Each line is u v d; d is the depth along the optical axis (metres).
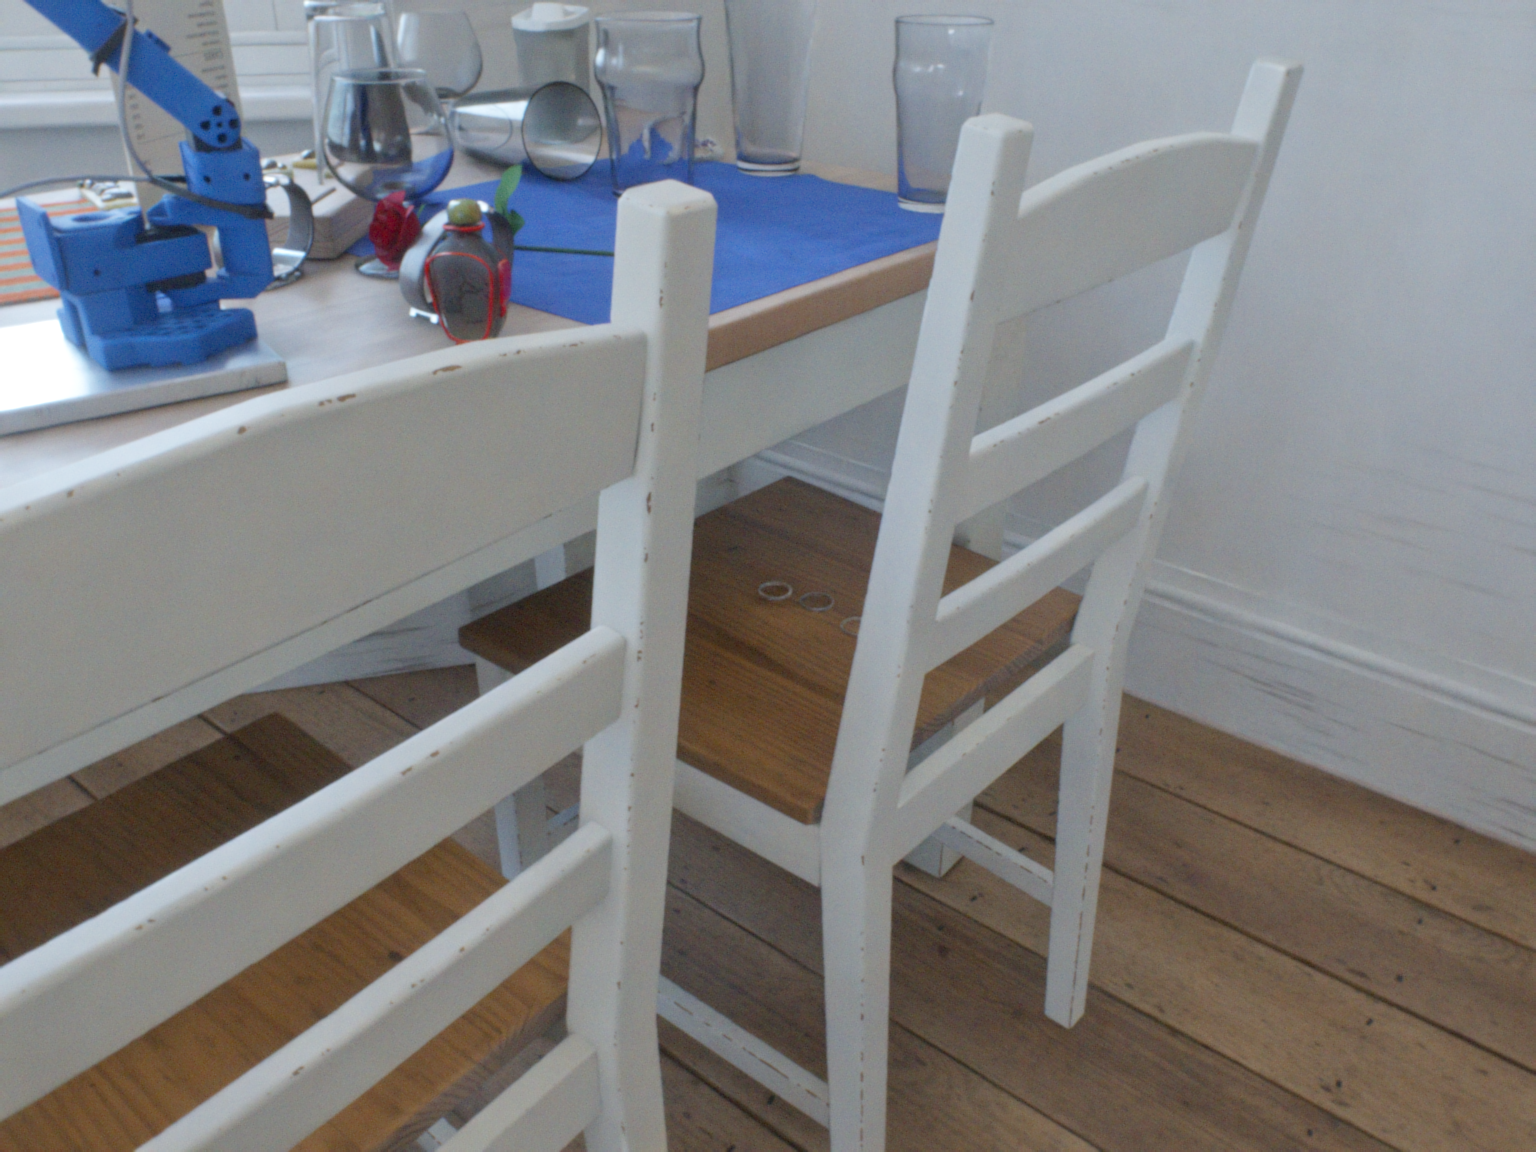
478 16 1.523
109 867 0.791
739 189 1.158
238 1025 0.684
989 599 0.830
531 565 1.858
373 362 0.741
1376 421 1.461
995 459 0.745
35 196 1.109
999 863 1.253
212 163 0.688
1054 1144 1.146
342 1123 0.631
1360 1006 1.291
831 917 0.887
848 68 1.740
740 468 2.131
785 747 0.907
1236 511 1.612
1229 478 1.601
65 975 0.379
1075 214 0.682
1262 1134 1.157
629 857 0.615
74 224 0.673
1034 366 1.723
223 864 0.418
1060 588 1.115
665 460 0.503
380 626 0.703
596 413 0.466
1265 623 1.621
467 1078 0.660
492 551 0.750
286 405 0.359
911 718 0.801
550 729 0.527
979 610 0.827
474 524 0.437
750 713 0.944
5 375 0.677
